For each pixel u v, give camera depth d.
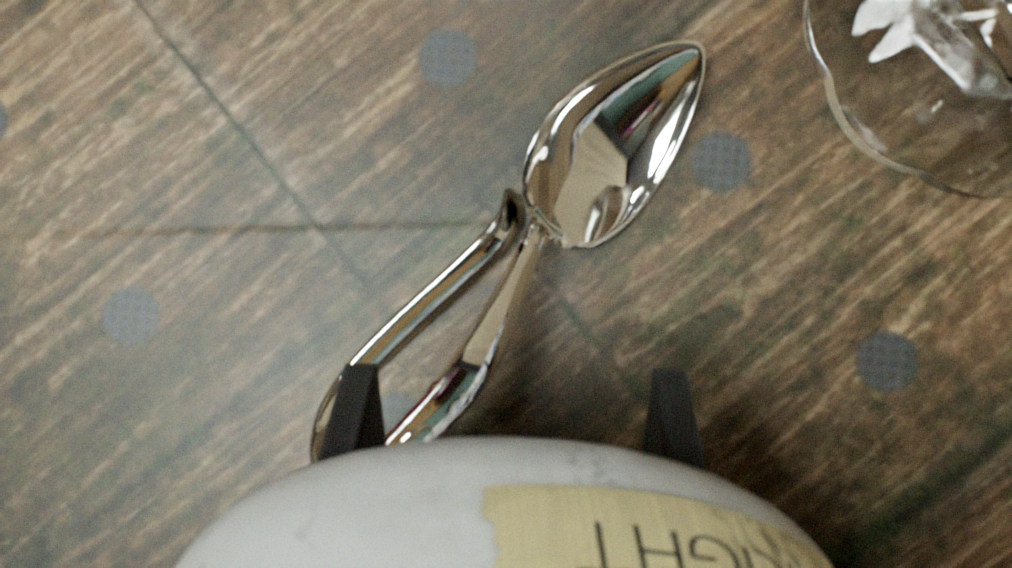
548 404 0.163
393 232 0.165
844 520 0.161
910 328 0.162
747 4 0.164
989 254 0.161
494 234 0.157
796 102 0.163
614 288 0.164
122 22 0.168
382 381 0.165
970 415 0.161
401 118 0.166
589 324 0.164
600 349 0.163
